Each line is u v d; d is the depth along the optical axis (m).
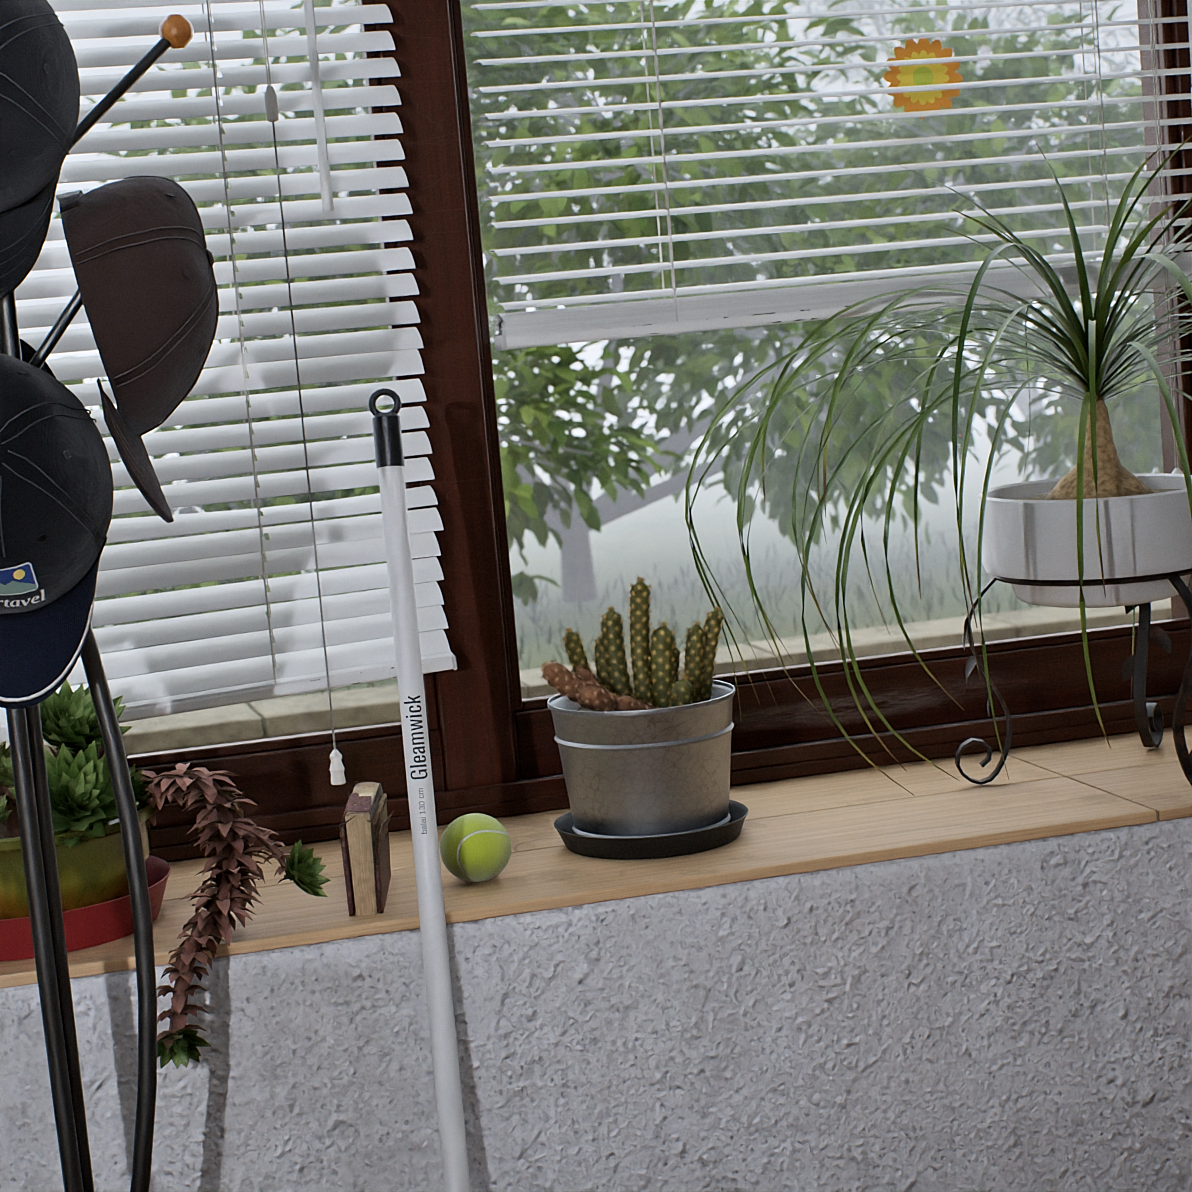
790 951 2.578
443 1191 2.508
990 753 2.836
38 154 2.030
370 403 2.501
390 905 2.524
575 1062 2.531
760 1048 2.580
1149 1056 2.695
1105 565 2.704
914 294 2.651
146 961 2.204
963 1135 2.647
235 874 2.454
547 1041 2.521
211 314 2.131
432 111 2.781
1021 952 2.645
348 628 2.766
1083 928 2.660
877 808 2.775
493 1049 2.507
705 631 2.699
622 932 2.530
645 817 2.630
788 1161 2.600
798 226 2.850
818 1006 2.592
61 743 2.533
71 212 2.096
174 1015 2.366
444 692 2.846
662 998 2.548
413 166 2.781
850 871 2.591
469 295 2.811
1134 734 3.051
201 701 2.716
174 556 2.703
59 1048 2.212
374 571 2.772
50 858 2.215
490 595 2.849
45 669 2.088
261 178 2.706
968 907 2.624
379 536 2.755
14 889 2.419
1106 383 2.782
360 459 2.742
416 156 2.781
